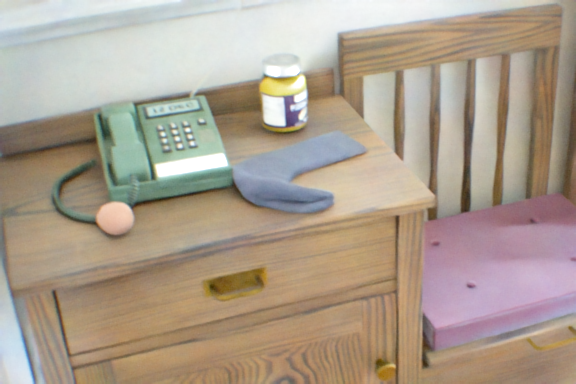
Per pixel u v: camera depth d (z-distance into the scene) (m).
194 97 1.493
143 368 1.321
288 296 1.360
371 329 1.453
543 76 1.794
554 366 1.675
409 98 1.757
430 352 1.549
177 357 1.335
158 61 1.528
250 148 1.481
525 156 1.933
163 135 1.401
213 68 1.525
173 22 1.506
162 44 1.517
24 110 1.474
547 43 1.758
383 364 1.465
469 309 1.562
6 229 1.279
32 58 1.438
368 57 1.625
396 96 1.696
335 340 1.439
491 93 1.824
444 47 1.675
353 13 1.627
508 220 1.796
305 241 1.326
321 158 1.437
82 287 1.219
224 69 1.583
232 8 1.535
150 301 1.272
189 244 1.251
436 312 1.555
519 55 1.806
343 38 1.590
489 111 1.843
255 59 1.597
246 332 1.362
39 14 1.397
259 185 1.319
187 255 1.246
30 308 1.200
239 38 1.566
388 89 1.730
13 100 1.458
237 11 1.541
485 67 1.789
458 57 1.697
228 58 1.576
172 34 1.515
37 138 1.466
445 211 1.921
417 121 1.789
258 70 1.609
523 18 1.710
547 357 1.661
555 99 1.833
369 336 1.459
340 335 1.435
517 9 1.709
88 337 1.259
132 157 1.322
